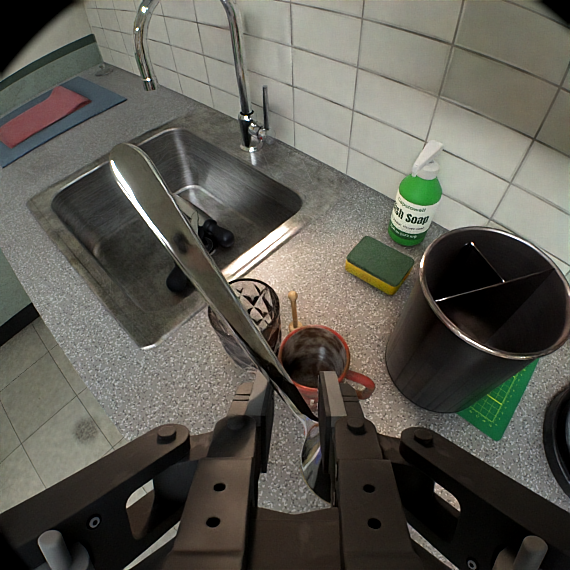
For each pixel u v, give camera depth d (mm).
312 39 534
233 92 764
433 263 376
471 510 71
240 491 64
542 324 340
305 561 55
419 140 533
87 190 735
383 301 526
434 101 472
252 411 105
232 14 516
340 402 112
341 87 564
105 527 67
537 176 439
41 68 987
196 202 905
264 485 385
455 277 378
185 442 88
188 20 691
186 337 491
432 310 302
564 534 56
